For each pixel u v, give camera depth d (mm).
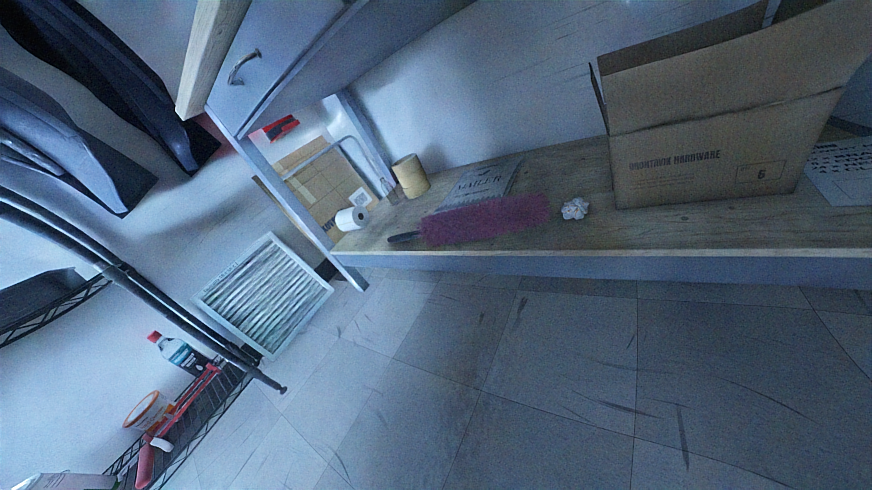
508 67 781
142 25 739
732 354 399
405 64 919
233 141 730
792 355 356
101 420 662
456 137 1046
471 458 470
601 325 562
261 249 1047
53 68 615
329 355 883
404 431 567
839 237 259
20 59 587
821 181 317
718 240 333
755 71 261
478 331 701
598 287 639
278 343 1017
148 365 755
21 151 543
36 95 553
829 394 313
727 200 373
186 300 859
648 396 419
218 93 592
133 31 724
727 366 390
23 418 579
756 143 308
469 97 907
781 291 426
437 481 460
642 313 537
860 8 213
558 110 804
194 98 588
